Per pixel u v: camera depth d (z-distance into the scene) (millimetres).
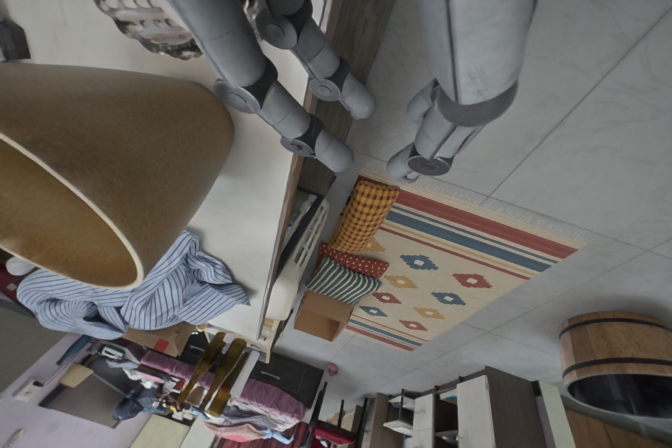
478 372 2007
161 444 4572
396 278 1504
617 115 758
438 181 1038
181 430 4754
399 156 118
